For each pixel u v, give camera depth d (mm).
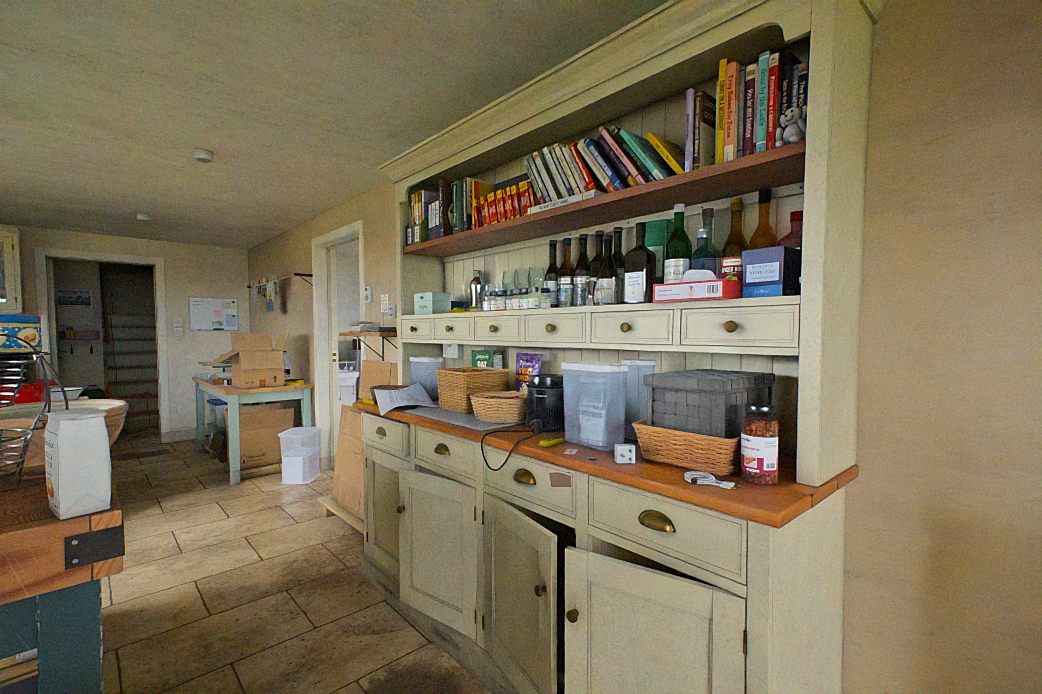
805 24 1108
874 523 1292
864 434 1300
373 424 2306
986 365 1126
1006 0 1092
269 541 2924
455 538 1836
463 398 2009
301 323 4631
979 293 1131
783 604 1057
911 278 1218
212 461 4722
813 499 1076
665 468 1264
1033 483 1080
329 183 3307
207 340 5765
